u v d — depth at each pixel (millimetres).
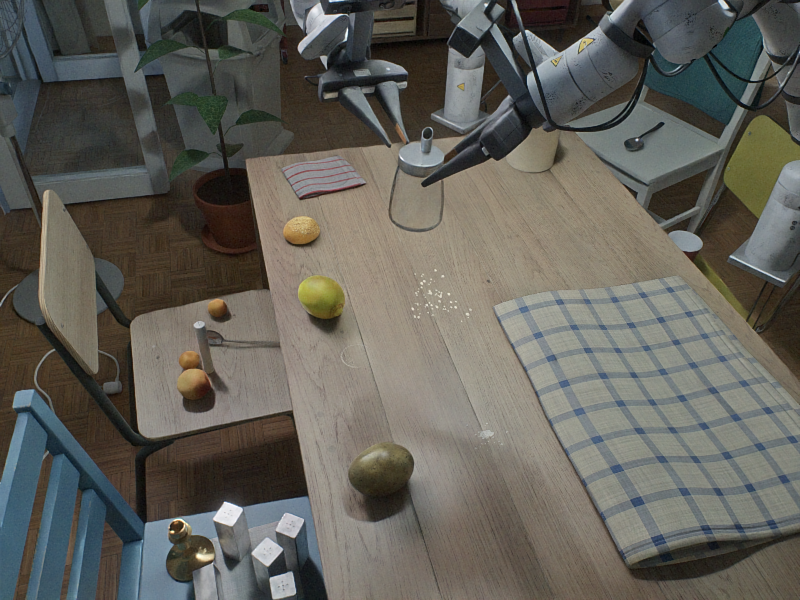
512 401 1152
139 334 1657
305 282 1259
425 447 1078
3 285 2440
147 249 2613
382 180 1634
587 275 1400
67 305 1270
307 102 3526
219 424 1470
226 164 2474
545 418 1128
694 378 1192
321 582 1225
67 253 1376
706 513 971
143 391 1529
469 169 1682
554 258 1437
